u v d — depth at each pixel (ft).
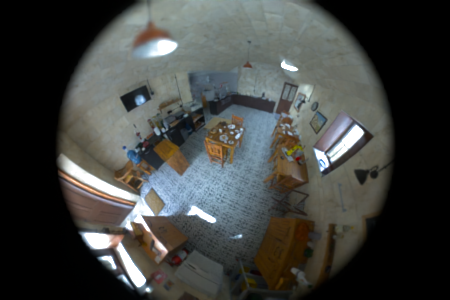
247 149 8.456
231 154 6.178
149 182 5.566
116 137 3.140
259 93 14.416
